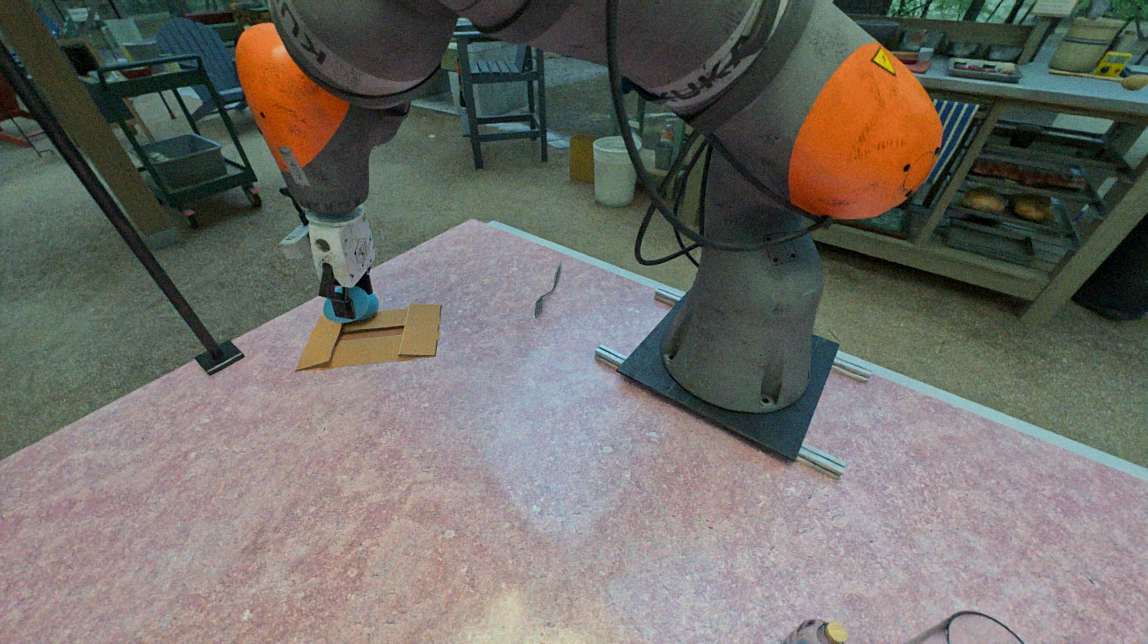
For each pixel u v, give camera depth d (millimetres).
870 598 468
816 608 462
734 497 560
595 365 746
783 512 544
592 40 266
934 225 1918
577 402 684
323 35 324
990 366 1703
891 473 583
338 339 801
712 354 619
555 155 3599
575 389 704
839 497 558
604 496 563
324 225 578
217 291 2137
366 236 655
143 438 634
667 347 707
